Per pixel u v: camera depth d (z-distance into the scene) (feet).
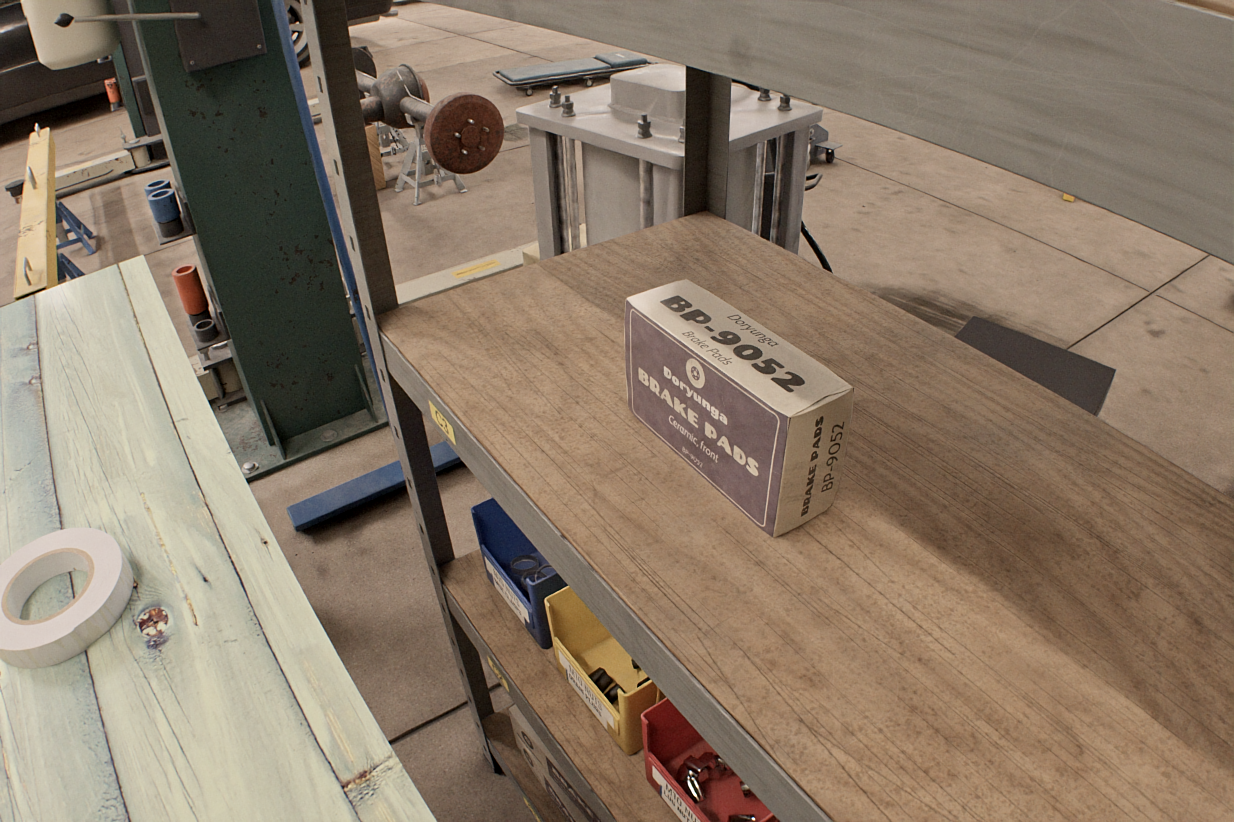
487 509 3.119
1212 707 1.350
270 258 5.744
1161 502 1.816
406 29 22.467
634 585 1.666
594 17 0.945
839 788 1.289
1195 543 1.700
